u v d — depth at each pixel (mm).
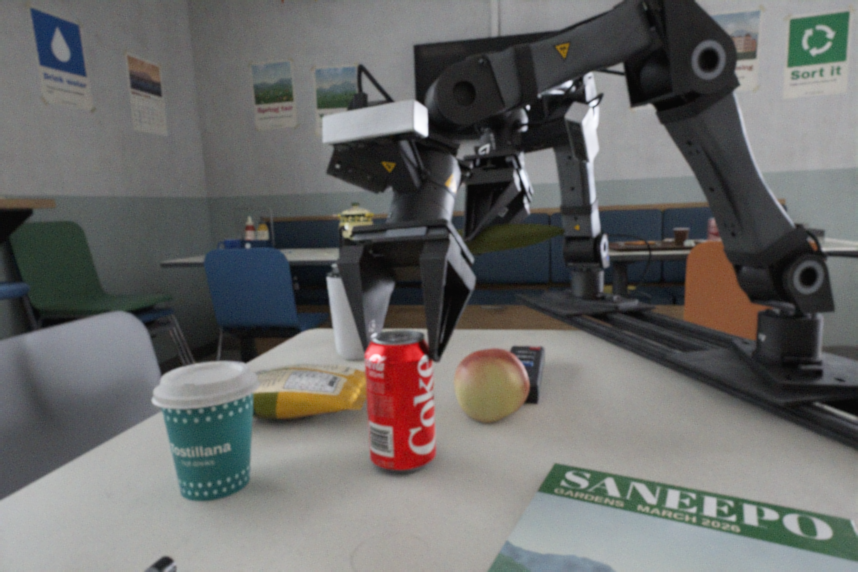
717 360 728
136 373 995
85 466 553
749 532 397
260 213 3869
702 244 1950
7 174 2502
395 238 509
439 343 513
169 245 3533
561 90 921
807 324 653
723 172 618
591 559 371
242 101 3774
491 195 721
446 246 485
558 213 3432
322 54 3620
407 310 3304
